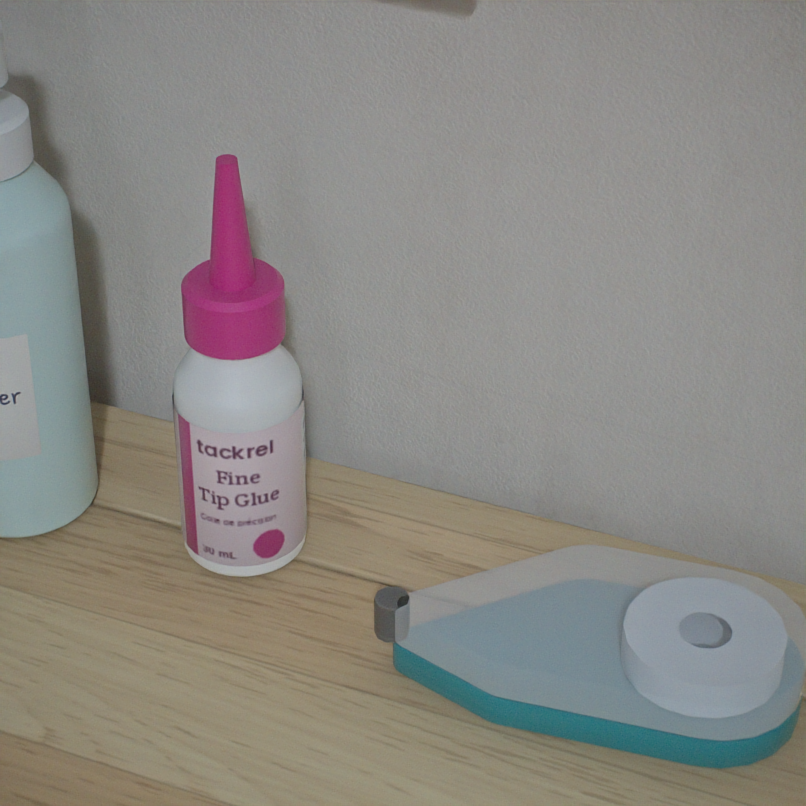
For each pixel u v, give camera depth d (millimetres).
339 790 423
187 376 454
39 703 444
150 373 548
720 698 425
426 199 482
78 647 458
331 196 492
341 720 440
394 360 512
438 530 494
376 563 483
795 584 478
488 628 452
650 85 442
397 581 478
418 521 497
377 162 481
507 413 508
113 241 527
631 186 458
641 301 474
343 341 516
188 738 435
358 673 452
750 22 425
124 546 488
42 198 449
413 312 502
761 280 458
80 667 453
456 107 464
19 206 444
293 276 510
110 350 549
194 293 441
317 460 517
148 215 518
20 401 465
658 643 434
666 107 443
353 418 529
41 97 510
